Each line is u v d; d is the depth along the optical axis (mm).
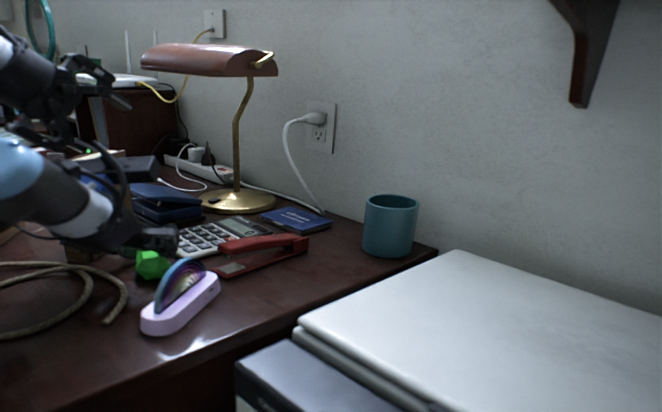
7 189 369
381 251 697
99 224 477
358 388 411
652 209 545
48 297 551
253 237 650
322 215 852
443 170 725
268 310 547
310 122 843
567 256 629
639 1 498
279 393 401
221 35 997
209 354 481
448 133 701
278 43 897
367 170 832
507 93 624
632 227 565
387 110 766
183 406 512
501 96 630
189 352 465
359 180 852
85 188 454
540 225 643
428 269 592
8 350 453
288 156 798
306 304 565
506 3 592
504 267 607
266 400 412
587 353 433
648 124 524
